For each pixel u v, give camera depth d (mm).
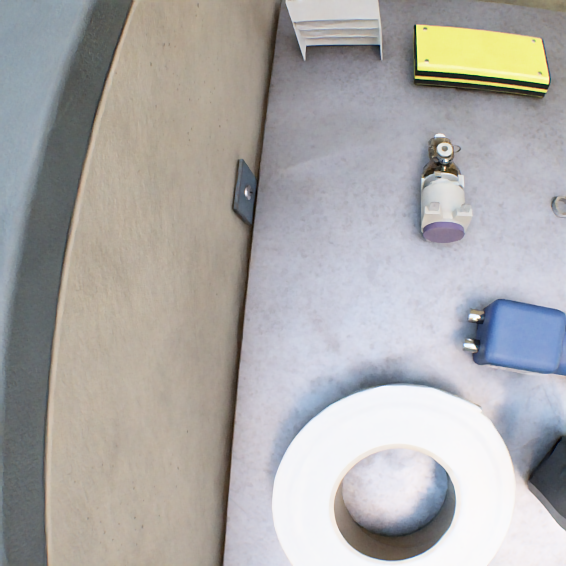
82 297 177
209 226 306
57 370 161
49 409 157
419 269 347
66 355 167
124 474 207
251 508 335
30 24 163
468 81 350
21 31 163
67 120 157
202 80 277
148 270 230
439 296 340
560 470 254
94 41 165
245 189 358
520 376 314
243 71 351
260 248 376
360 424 282
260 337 361
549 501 236
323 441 284
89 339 182
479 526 251
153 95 221
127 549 203
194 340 290
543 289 323
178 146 254
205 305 306
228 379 355
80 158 168
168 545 249
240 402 354
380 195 364
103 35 170
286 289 365
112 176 193
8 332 135
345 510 314
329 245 365
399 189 362
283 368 353
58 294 165
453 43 344
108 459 194
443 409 273
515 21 371
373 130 377
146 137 219
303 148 386
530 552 282
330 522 273
